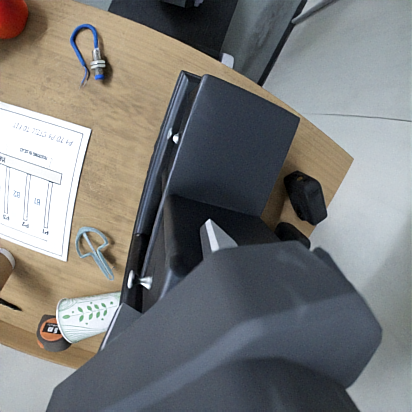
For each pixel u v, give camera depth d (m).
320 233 0.350
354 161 0.327
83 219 0.281
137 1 0.577
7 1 0.125
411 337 0.156
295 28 0.752
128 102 0.238
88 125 0.238
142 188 0.282
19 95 0.202
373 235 0.255
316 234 0.358
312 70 0.538
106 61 0.214
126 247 0.310
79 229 0.281
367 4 0.362
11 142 0.219
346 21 0.434
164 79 0.236
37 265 0.293
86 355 0.376
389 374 0.156
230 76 0.247
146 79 0.232
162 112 0.250
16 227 0.261
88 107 0.230
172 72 0.234
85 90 0.222
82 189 0.266
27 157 0.232
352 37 0.400
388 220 0.240
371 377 0.172
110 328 0.097
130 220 0.295
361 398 0.167
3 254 0.257
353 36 0.397
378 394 0.154
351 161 0.325
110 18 0.193
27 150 0.228
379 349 0.182
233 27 0.807
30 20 0.169
